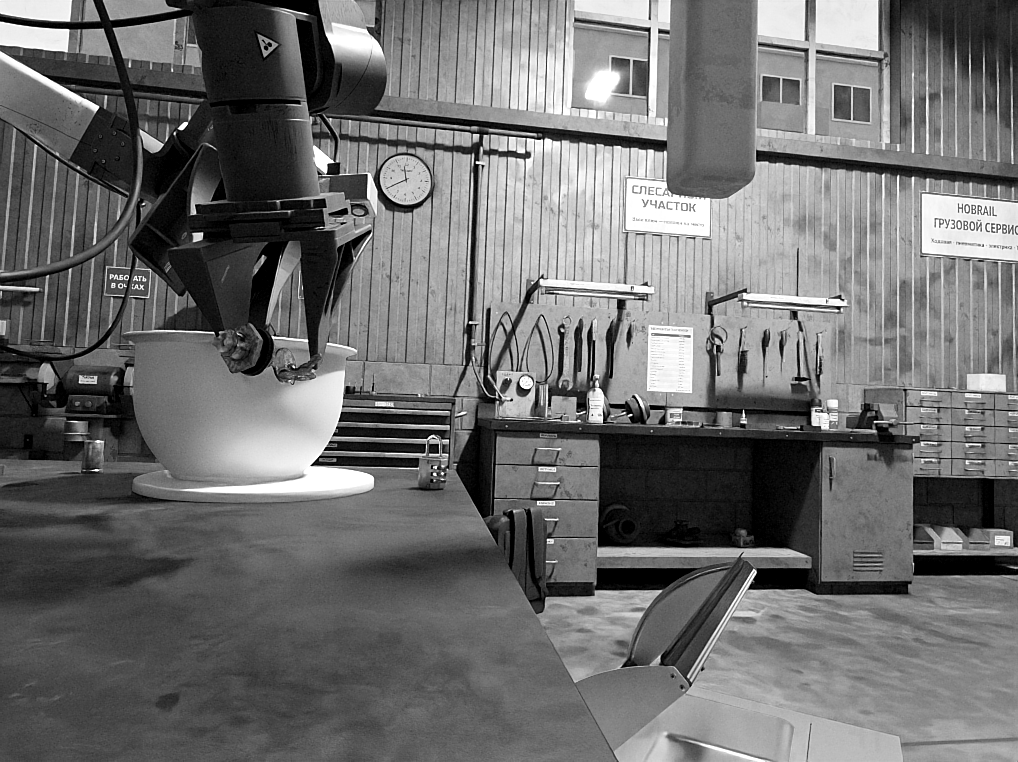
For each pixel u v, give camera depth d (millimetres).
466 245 3851
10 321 3390
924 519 4208
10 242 3471
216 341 359
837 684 2220
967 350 4334
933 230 4333
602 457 3899
